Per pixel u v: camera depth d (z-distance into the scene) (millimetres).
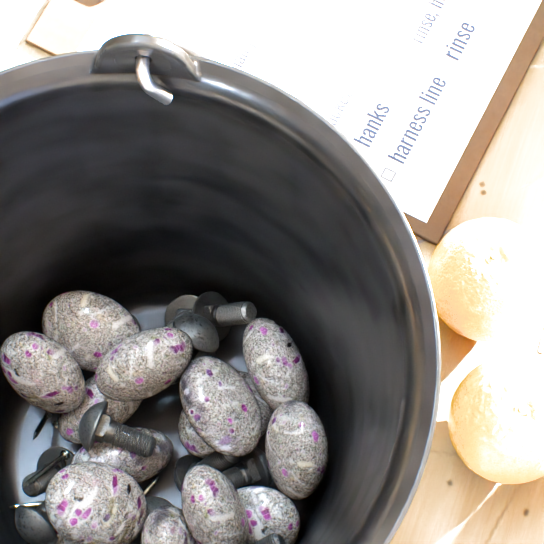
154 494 925
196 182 816
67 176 807
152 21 1024
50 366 860
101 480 855
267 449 875
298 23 1021
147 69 716
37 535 863
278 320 919
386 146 993
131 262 913
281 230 815
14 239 835
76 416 894
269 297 902
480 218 914
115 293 946
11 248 839
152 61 720
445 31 1016
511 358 888
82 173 808
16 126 749
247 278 900
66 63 730
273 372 875
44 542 867
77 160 795
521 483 931
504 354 955
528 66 1008
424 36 1016
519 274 883
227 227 852
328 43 1016
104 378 863
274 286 883
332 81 1008
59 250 872
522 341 957
